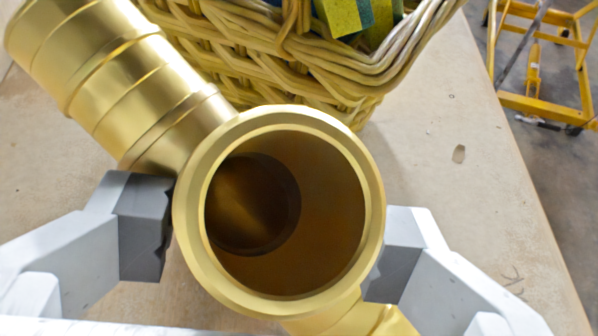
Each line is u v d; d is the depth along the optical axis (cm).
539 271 39.5
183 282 36.0
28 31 9.5
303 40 27.6
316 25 29.1
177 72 10.4
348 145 6.3
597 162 176.8
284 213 12.9
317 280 6.5
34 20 9.5
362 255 6.3
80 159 42.1
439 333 9.2
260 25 28.7
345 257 6.5
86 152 42.7
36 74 10.1
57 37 9.5
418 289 9.5
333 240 7.4
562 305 37.8
